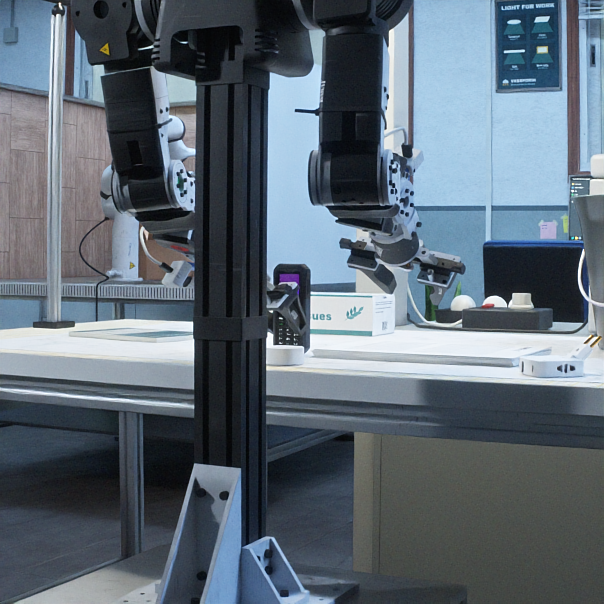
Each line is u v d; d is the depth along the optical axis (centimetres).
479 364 149.3
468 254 537.4
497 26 525.9
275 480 439.3
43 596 130.4
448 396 133.9
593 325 221.7
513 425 132.5
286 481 437.6
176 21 122.9
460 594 135.4
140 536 244.1
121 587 135.3
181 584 123.8
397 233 139.4
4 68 660.9
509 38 524.1
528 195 523.4
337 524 367.8
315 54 572.5
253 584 124.4
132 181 135.8
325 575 142.3
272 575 129.5
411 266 143.3
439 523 234.7
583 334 228.1
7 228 453.0
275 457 385.8
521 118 523.5
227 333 124.6
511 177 526.7
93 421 429.0
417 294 549.5
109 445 512.3
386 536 240.1
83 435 538.5
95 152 508.9
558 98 515.3
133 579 138.9
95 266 511.6
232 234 125.2
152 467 462.0
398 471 238.5
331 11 115.4
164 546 155.4
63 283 405.4
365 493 254.1
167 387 151.0
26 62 653.2
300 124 394.5
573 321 395.1
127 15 127.8
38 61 649.1
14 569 306.0
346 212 122.0
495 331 233.8
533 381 132.1
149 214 141.9
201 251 125.8
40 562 314.2
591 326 221.9
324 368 145.5
